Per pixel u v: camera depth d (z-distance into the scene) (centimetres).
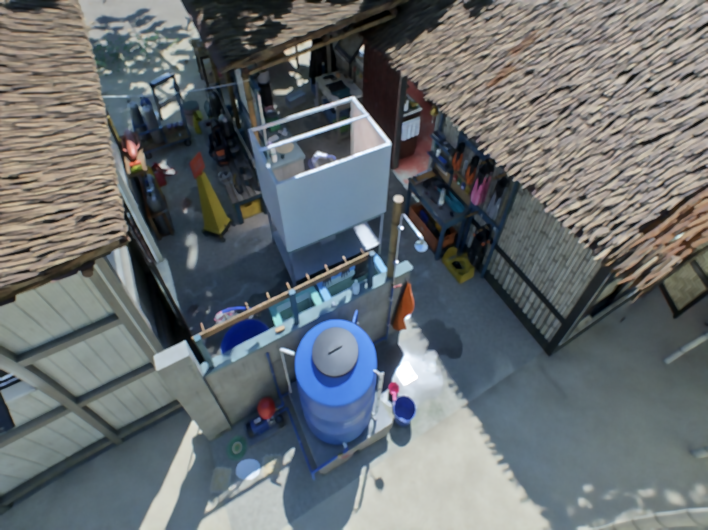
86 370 359.3
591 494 417.4
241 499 412.6
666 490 425.2
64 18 455.5
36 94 364.1
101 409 402.8
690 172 342.5
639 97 380.7
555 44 439.5
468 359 506.0
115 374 381.8
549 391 481.6
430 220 618.1
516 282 521.9
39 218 269.4
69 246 256.8
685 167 339.6
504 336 525.4
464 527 398.5
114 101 856.3
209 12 566.4
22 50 409.2
